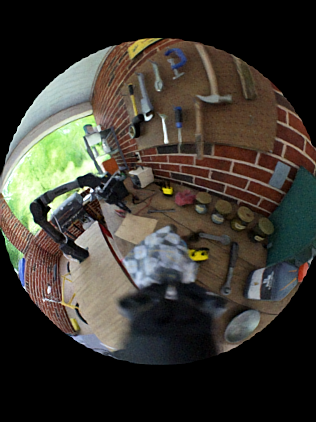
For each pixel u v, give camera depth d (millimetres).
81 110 606
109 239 1340
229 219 328
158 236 310
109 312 135
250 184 271
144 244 322
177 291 66
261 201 256
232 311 77
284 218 119
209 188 471
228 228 298
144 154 712
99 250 368
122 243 355
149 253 227
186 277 145
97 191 309
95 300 164
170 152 511
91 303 147
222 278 173
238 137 197
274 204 199
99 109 652
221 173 361
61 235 230
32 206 93
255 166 217
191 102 214
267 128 95
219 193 437
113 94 376
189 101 214
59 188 182
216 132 246
